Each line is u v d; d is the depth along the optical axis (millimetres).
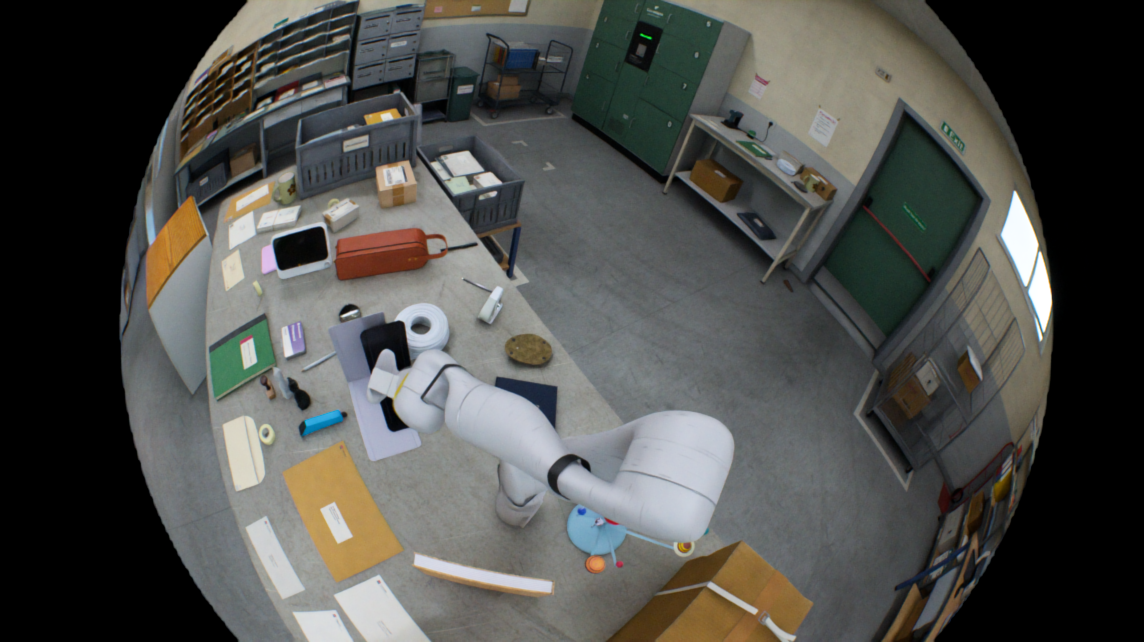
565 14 3720
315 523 703
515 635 690
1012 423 1366
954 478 2165
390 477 862
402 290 1232
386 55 2609
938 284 2178
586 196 3273
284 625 787
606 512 311
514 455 372
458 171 2061
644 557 894
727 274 3090
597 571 702
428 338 1083
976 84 620
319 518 716
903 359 2559
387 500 822
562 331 2320
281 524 654
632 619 762
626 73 3437
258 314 996
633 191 3524
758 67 2808
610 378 2198
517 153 3504
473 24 3213
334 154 1356
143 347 1053
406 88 3329
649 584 846
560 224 2940
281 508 683
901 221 2481
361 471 844
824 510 1924
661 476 295
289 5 1384
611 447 415
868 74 1967
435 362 464
